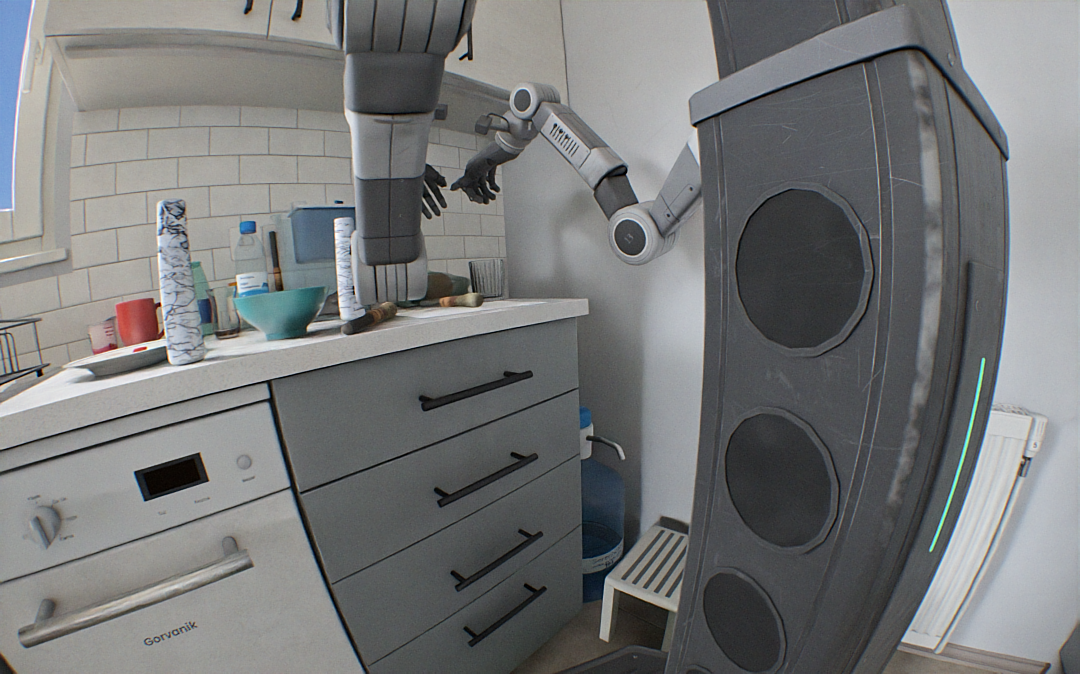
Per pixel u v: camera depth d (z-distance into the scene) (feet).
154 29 1.086
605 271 3.722
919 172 0.254
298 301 1.463
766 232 0.455
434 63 0.827
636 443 3.890
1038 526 1.429
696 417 3.386
